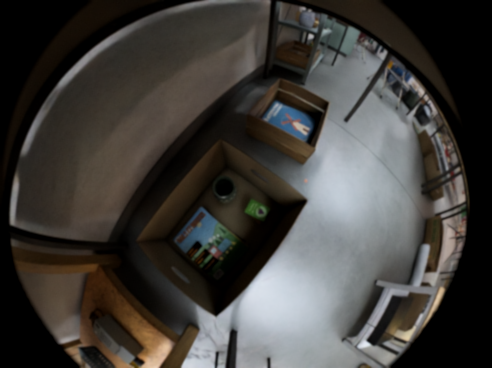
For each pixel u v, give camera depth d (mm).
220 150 568
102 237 503
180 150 770
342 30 900
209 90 681
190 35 342
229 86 800
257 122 646
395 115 922
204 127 812
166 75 412
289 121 791
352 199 651
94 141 311
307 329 447
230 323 492
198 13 267
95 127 289
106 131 338
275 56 922
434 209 512
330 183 684
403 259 473
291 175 704
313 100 736
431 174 536
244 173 638
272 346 426
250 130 732
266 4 388
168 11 189
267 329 471
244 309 517
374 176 686
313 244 597
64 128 180
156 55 313
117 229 586
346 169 706
